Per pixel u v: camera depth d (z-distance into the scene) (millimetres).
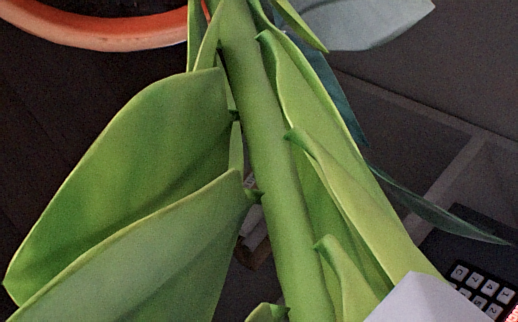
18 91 1873
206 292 107
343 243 158
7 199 1926
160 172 108
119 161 99
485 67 1783
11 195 1929
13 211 1942
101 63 1965
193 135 115
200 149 120
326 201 162
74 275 81
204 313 107
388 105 2034
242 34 153
